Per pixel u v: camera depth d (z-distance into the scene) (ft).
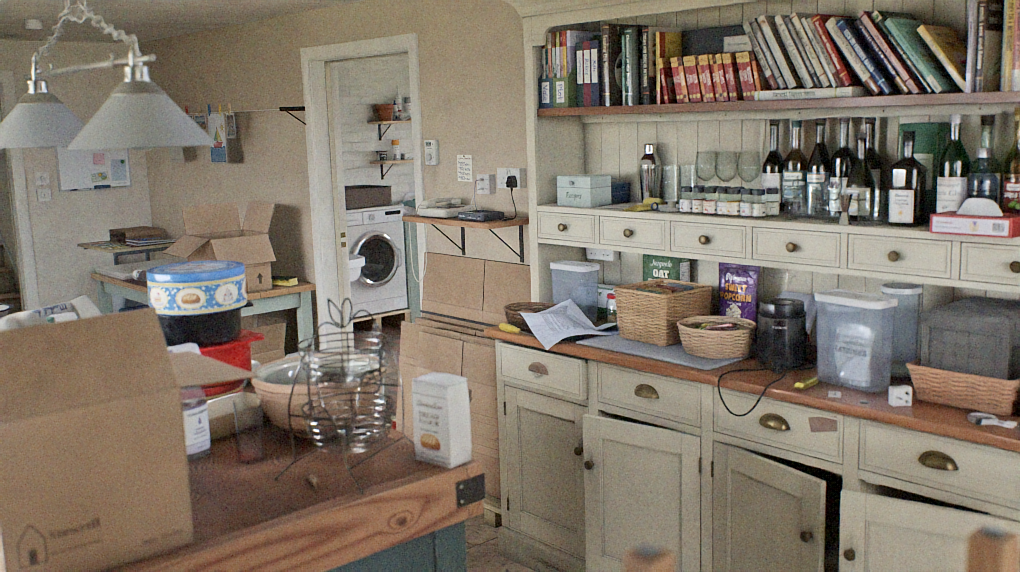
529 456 12.251
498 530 12.823
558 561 12.015
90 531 5.843
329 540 6.773
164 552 6.163
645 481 10.688
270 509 6.793
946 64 8.870
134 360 6.020
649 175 11.968
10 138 8.210
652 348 10.909
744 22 11.010
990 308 8.749
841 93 9.368
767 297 11.277
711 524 10.221
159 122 6.767
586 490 11.148
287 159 18.874
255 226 18.457
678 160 11.946
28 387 5.621
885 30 9.120
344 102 27.233
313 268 18.712
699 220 10.664
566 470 11.785
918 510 8.287
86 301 9.637
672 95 11.164
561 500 11.924
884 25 9.124
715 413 9.994
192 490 7.193
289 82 18.438
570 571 11.878
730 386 9.680
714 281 11.796
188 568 6.111
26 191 22.072
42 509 5.653
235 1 15.934
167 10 16.875
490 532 13.563
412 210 27.401
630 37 11.332
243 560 6.356
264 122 19.332
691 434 10.266
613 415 11.474
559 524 12.010
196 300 8.586
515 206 14.289
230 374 6.487
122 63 7.100
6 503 5.521
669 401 10.423
